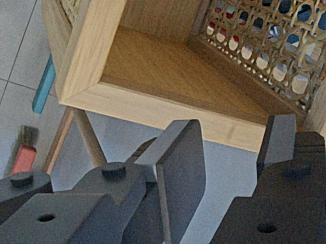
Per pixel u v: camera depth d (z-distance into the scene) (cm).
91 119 106.6
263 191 7.5
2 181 10.2
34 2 119.5
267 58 27.5
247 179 45.7
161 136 11.9
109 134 91.5
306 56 24.5
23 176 9.9
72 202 7.3
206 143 55.8
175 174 10.8
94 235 6.9
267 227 5.6
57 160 125.3
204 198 52.3
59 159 123.6
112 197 8.5
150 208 9.6
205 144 55.9
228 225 5.7
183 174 11.4
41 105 122.5
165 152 10.6
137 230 9.3
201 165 13.0
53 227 6.6
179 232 10.9
